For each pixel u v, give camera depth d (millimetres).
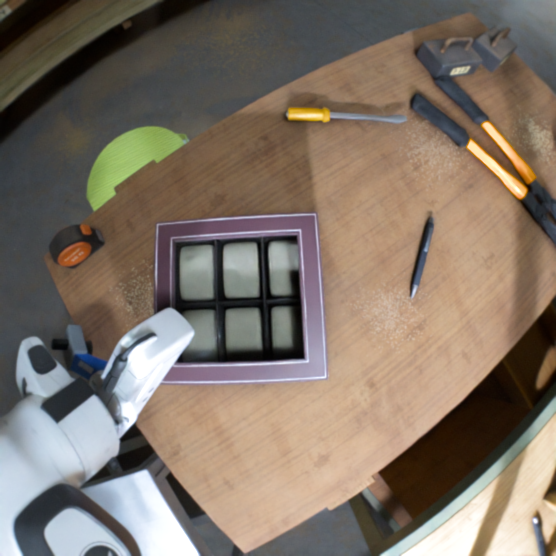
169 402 470
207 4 1458
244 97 1353
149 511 502
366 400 472
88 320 485
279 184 516
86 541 158
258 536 440
